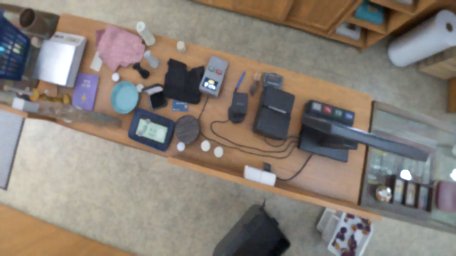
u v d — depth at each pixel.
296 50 1.891
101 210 1.740
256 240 1.713
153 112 0.899
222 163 0.878
